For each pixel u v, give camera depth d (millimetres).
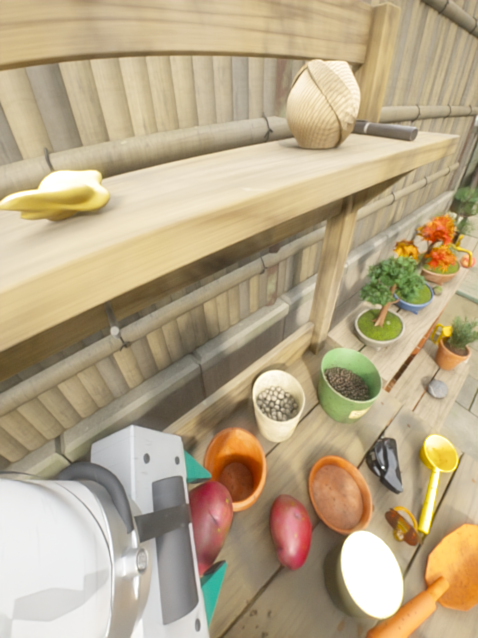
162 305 550
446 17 726
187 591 126
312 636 293
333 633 292
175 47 182
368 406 457
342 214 434
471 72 1055
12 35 125
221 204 120
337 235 459
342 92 186
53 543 73
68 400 510
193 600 126
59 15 134
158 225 105
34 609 58
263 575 345
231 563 358
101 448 158
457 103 1102
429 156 257
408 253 736
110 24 152
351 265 1013
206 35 191
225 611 319
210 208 117
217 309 682
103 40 154
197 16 181
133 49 167
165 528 130
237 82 427
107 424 555
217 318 698
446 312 1571
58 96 290
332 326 1239
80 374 497
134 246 100
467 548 328
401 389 1015
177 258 116
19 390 416
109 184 189
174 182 168
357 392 510
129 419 590
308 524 343
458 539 333
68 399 508
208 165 208
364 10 273
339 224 447
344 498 404
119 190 167
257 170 175
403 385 1028
